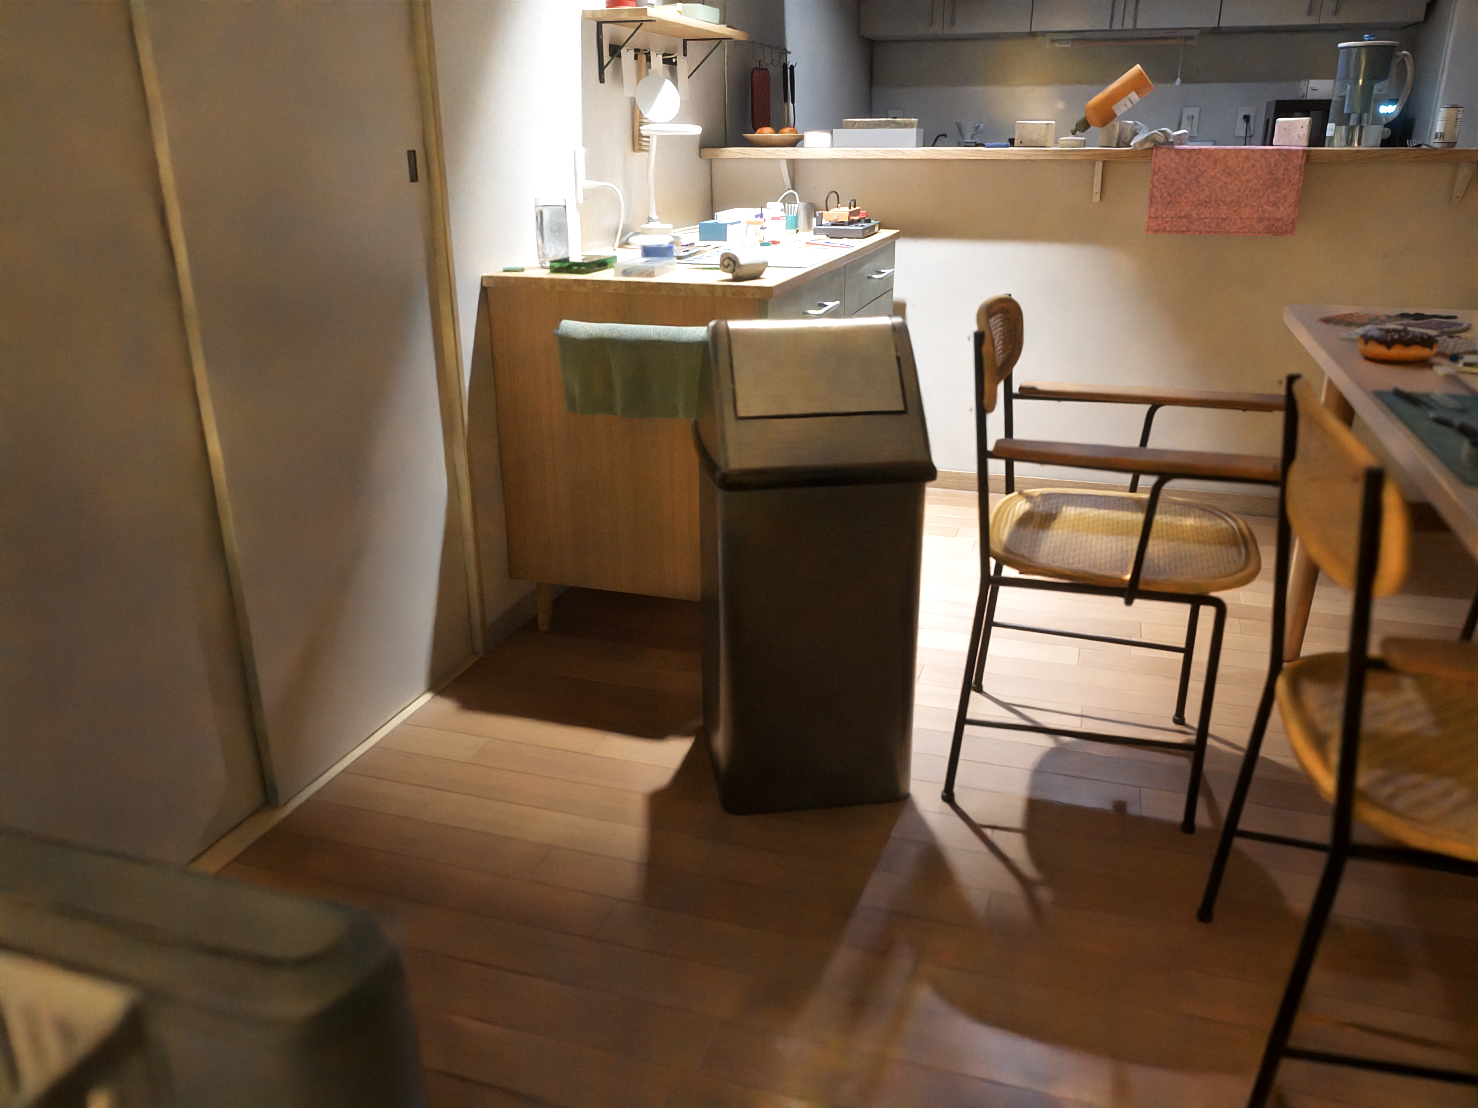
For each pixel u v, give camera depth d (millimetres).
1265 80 4895
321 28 1762
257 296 1689
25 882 768
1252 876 1690
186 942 719
